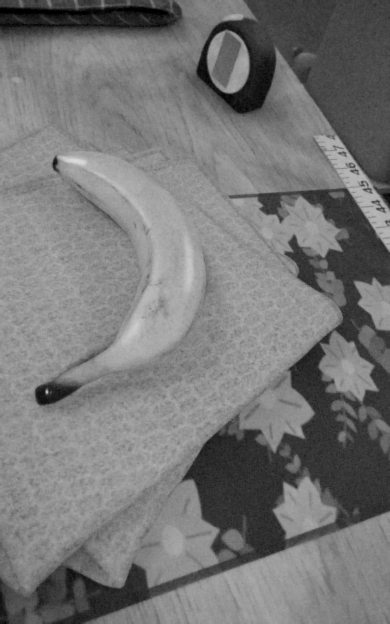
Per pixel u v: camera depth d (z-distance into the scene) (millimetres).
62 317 318
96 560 263
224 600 282
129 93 508
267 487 322
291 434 346
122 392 299
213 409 304
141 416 293
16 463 261
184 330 299
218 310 348
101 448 276
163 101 515
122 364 287
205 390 312
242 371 325
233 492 315
